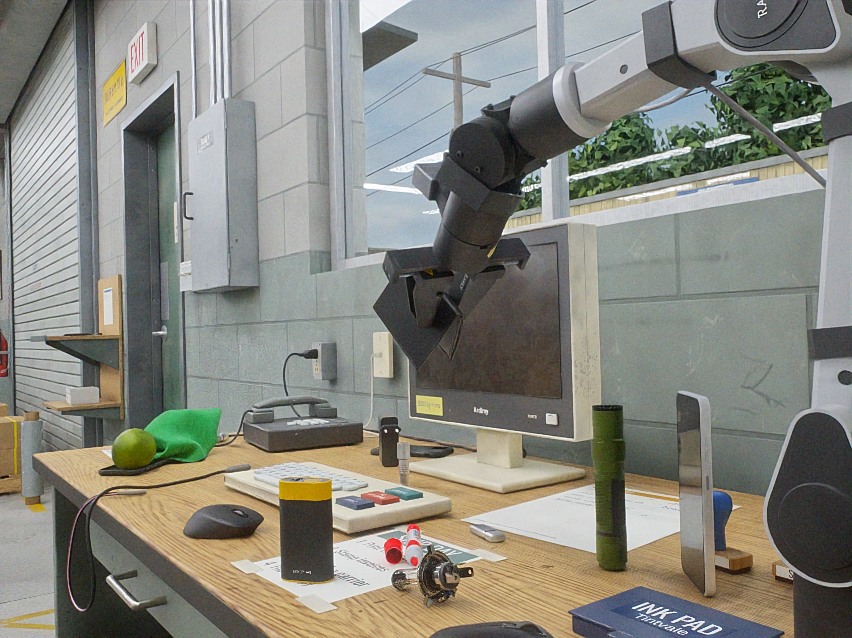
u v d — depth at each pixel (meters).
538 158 0.592
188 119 3.044
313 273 2.191
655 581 0.665
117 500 1.060
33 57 5.341
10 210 6.900
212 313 2.850
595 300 1.030
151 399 3.890
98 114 4.333
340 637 0.561
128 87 3.789
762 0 0.404
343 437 1.511
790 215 1.019
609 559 0.693
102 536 1.072
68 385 4.862
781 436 1.034
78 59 4.368
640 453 1.229
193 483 1.168
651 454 1.212
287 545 0.689
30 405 6.141
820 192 0.986
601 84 0.520
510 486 1.036
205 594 0.687
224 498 1.054
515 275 1.095
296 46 2.236
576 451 1.344
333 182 2.206
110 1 4.065
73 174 4.588
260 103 2.457
